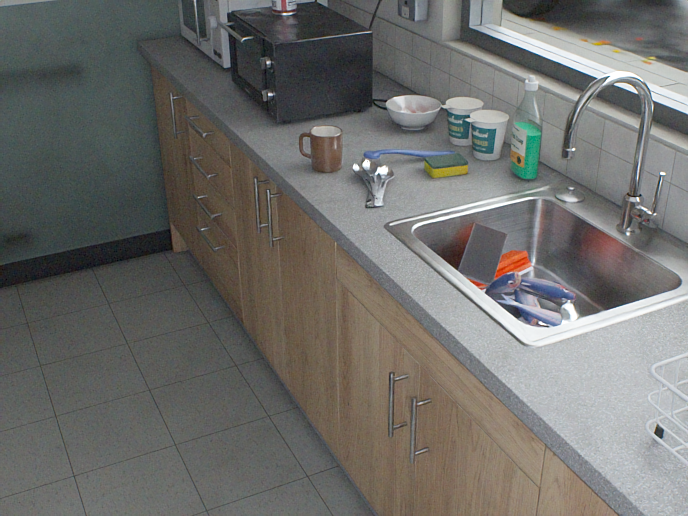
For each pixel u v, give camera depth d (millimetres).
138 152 3501
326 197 2034
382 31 2804
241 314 2942
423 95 2658
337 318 2130
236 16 2626
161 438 2674
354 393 2137
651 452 1252
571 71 2118
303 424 2724
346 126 2448
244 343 3121
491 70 2304
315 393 2412
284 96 2410
